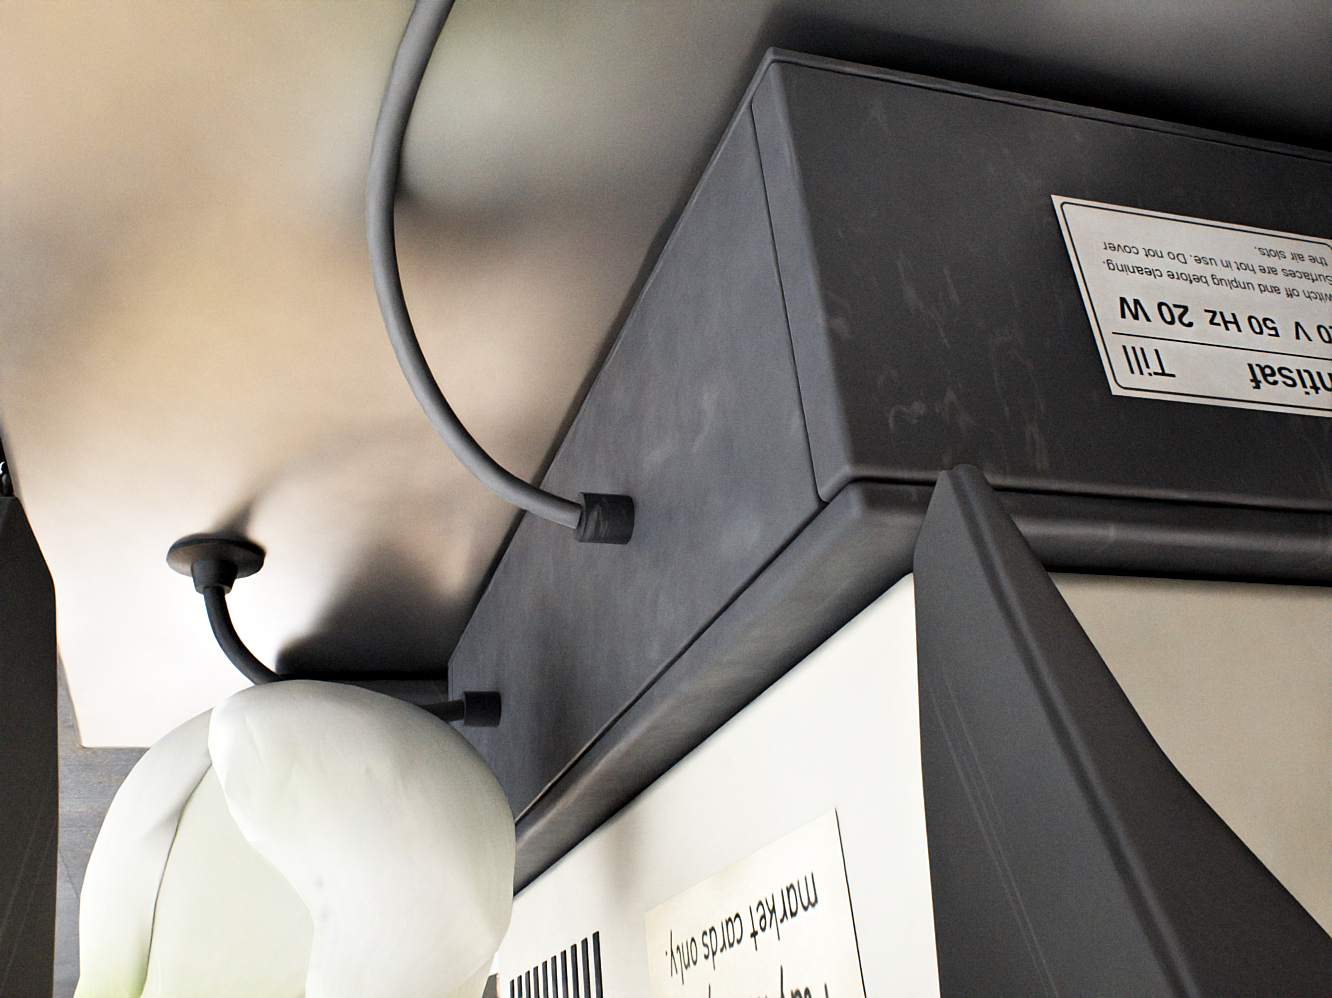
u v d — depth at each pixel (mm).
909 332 211
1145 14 245
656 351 287
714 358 251
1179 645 209
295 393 341
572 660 337
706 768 279
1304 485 223
